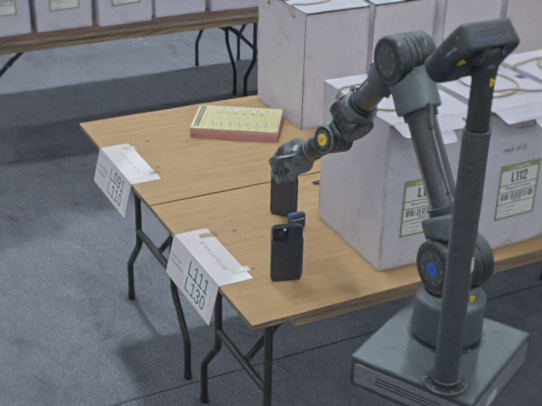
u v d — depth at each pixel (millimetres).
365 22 3422
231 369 3438
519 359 2227
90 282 3924
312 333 3642
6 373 3392
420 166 2143
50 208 4475
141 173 3147
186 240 2769
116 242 4212
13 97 5679
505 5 3665
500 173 2655
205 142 3377
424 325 2181
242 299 2507
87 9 4481
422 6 3509
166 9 4667
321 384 3374
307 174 3176
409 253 2665
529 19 3731
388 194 2546
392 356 2158
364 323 3707
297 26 3366
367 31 3443
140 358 3484
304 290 2551
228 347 2949
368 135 2560
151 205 2961
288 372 3430
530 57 2936
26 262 4050
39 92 5758
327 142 2417
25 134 5212
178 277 2763
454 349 2007
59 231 4287
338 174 2748
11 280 3925
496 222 2728
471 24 1720
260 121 3461
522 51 3782
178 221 2869
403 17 3491
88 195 4598
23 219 4377
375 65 2179
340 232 2801
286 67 3492
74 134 5225
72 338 3583
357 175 2650
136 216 3546
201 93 5798
